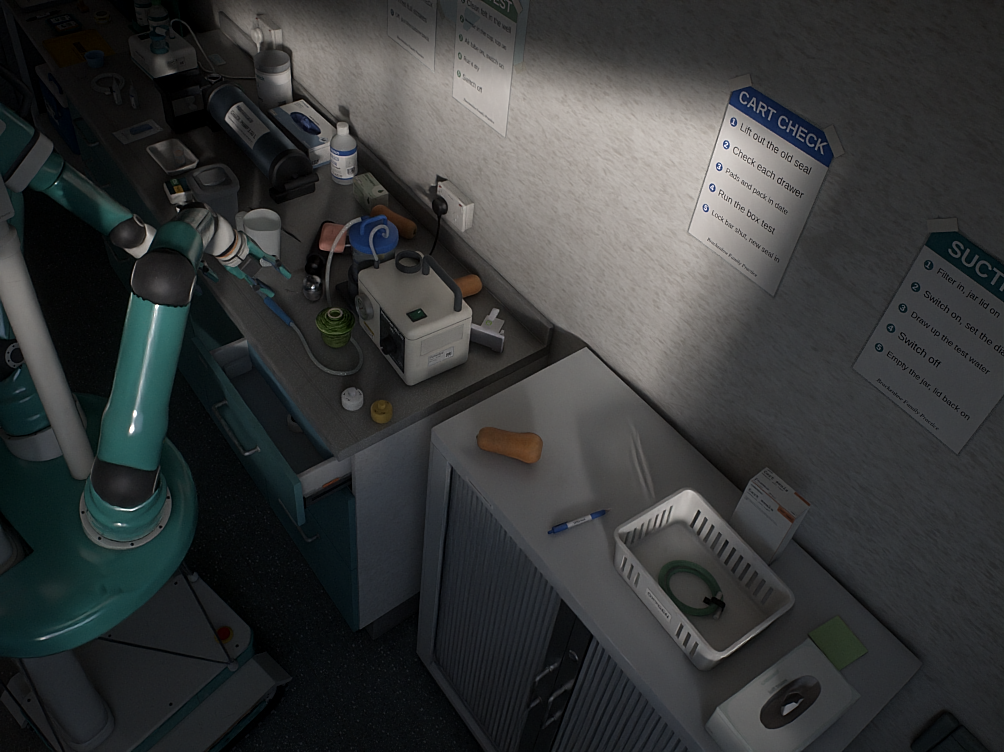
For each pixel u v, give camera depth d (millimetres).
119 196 2631
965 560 1332
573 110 1673
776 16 1241
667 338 1704
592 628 1469
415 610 2515
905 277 1235
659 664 1412
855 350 1354
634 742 1568
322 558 2302
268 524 2681
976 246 1128
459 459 1657
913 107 1127
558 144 1748
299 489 1761
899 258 1231
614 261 1745
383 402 1815
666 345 1714
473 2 1793
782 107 1290
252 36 2639
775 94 1294
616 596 1489
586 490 1638
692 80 1411
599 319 1860
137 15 3059
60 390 1434
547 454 1688
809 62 1227
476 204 2084
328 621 2483
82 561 1478
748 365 1554
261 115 2370
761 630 1454
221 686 2165
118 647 2138
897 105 1144
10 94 3815
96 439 1655
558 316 1982
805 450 1522
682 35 1392
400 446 1903
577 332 1945
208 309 2264
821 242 1329
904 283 1238
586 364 1871
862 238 1268
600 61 1564
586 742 1737
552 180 1809
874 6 1115
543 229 1900
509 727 2087
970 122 1072
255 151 2302
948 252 1164
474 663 2103
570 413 1768
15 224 1499
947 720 1459
